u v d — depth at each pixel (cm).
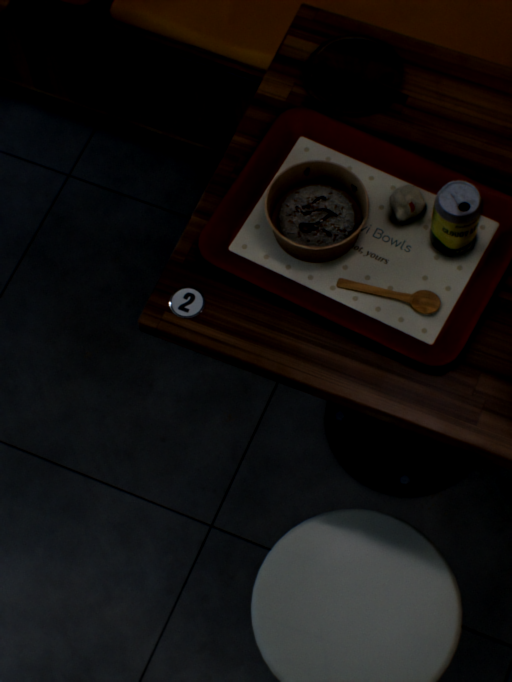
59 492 269.5
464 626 254.9
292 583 213.7
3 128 307.1
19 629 258.1
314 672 207.7
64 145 304.4
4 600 260.6
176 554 263.1
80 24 267.4
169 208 296.3
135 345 282.6
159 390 278.0
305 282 202.8
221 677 252.7
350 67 219.6
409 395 194.8
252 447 271.9
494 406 193.5
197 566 261.9
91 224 295.4
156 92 279.6
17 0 230.9
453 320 199.1
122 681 253.1
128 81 280.3
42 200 298.5
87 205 297.5
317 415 274.2
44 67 290.6
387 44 221.2
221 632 256.3
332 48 221.3
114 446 273.2
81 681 253.4
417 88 217.3
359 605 212.0
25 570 263.0
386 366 196.9
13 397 278.7
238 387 277.6
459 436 191.8
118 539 264.9
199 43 259.4
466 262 203.2
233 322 200.9
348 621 211.0
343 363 197.4
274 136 212.1
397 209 204.3
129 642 256.2
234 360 199.3
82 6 264.8
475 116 214.6
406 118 215.0
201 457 271.4
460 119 214.5
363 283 202.0
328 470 269.2
